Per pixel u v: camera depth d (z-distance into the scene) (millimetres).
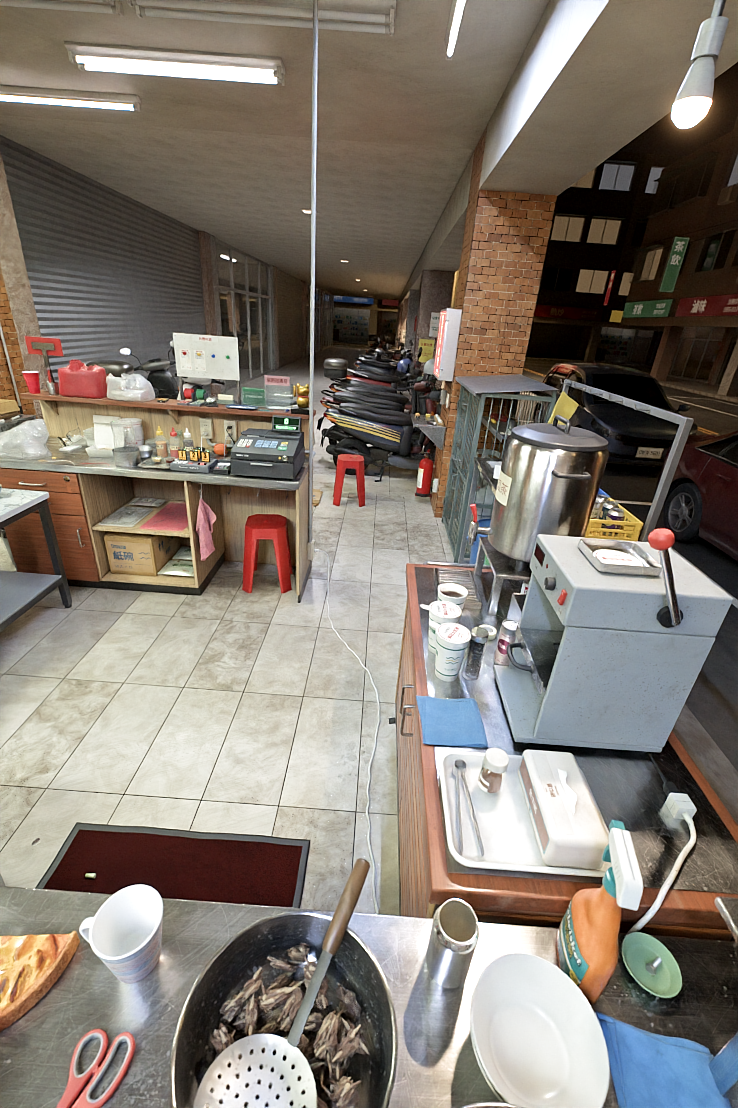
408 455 5621
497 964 673
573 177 3107
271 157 4449
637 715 1017
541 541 1075
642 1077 628
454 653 1201
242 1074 567
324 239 8908
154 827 1723
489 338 3976
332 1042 599
